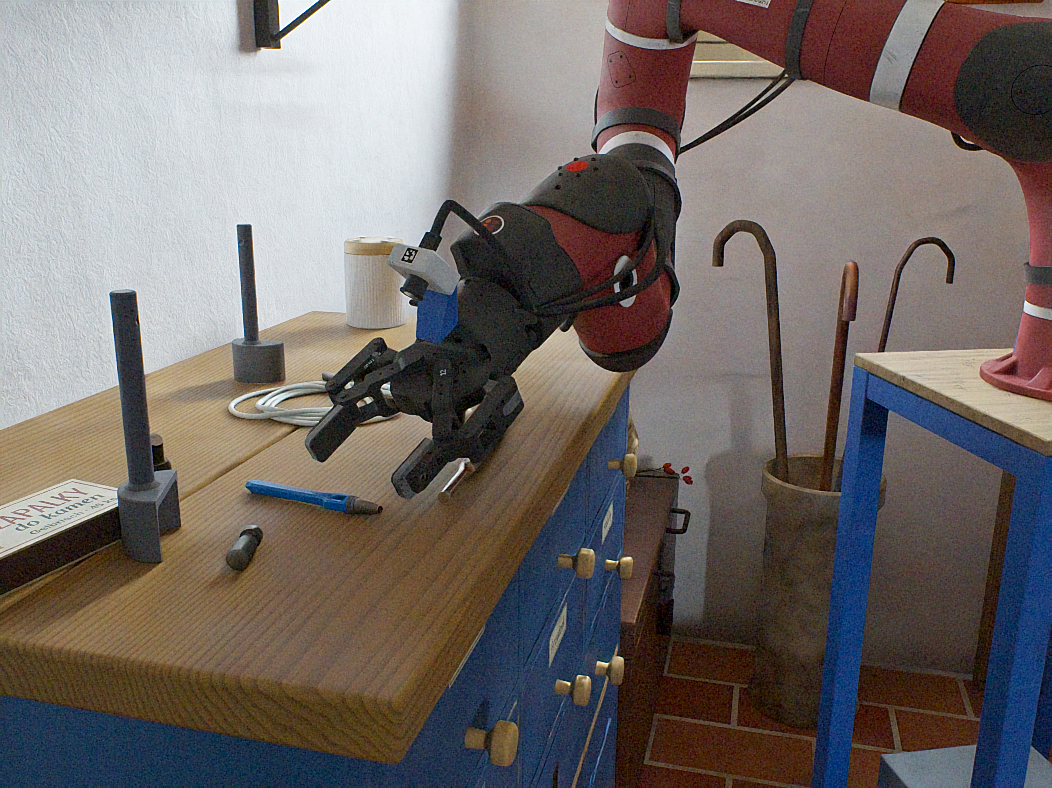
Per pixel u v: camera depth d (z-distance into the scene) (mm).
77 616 485
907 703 1918
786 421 1967
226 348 1076
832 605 1341
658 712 1880
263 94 1152
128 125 918
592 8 1860
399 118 1568
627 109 1067
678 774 1699
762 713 1880
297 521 605
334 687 425
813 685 1811
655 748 1771
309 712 424
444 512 621
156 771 469
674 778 1689
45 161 817
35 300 818
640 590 1470
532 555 736
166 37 964
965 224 1791
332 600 504
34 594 507
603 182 740
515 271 659
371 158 1472
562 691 867
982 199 1774
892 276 1846
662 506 1800
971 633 1982
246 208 1134
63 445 744
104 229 896
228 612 490
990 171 1759
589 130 1920
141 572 534
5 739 489
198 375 958
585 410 850
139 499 537
